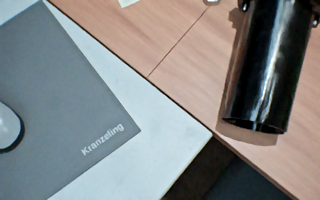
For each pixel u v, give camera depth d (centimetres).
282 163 69.8
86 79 69.7
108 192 66.4
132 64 72.7
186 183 139.0
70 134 67.8
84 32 71.7
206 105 71.5
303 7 64.8
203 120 71.0
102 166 67.2
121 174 67.1
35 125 68.0
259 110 62.6
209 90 72.1
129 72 70.5
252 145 70.3
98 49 71.2
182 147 68.2
